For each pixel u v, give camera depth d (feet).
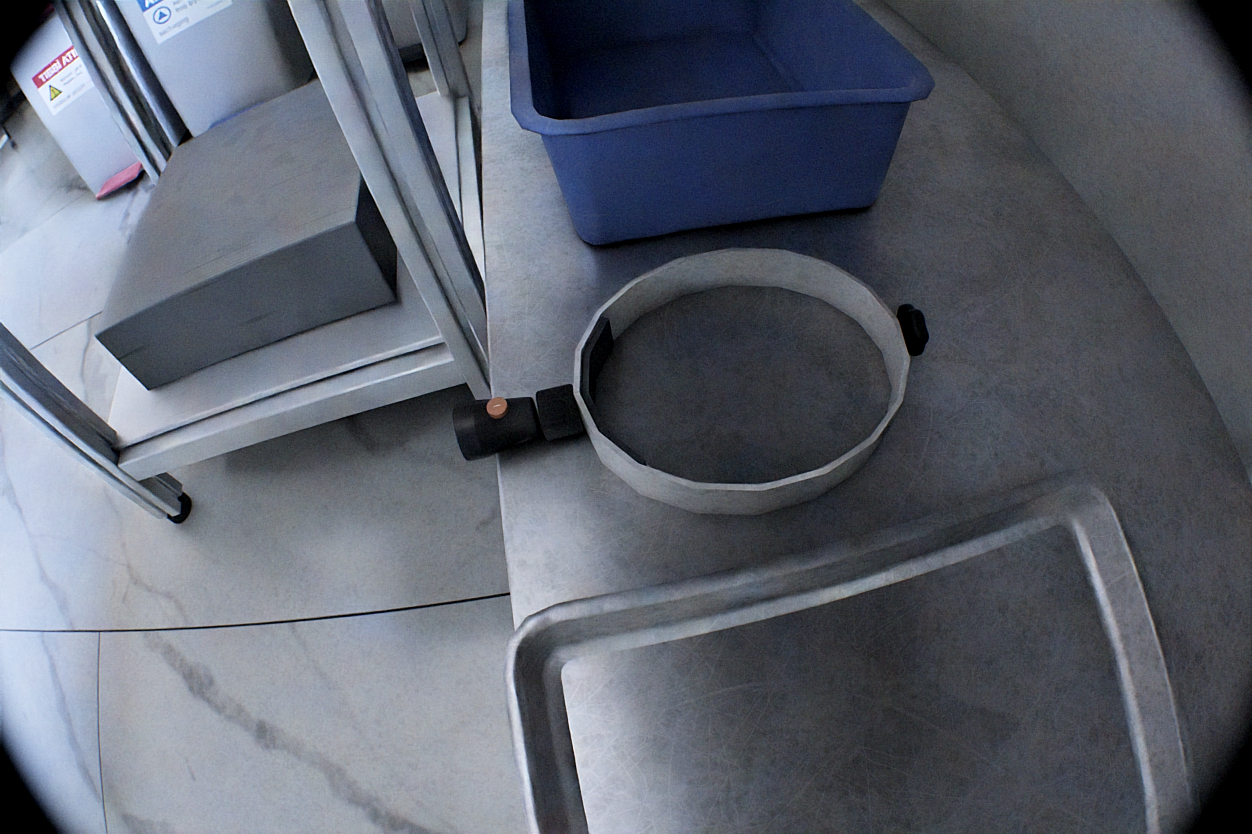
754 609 0.995
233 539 1.957
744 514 1.094
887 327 1.181
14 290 3.287
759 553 1.055
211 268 1.485
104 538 2.001
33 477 2.226
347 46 0.900
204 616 1.806
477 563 1.850
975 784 0.787
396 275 1.808
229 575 1.884
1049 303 1.265
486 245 1.508
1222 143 0.960
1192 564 0.893
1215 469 0.984
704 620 0.995
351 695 1.653
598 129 1.083
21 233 3.865
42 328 2.878
